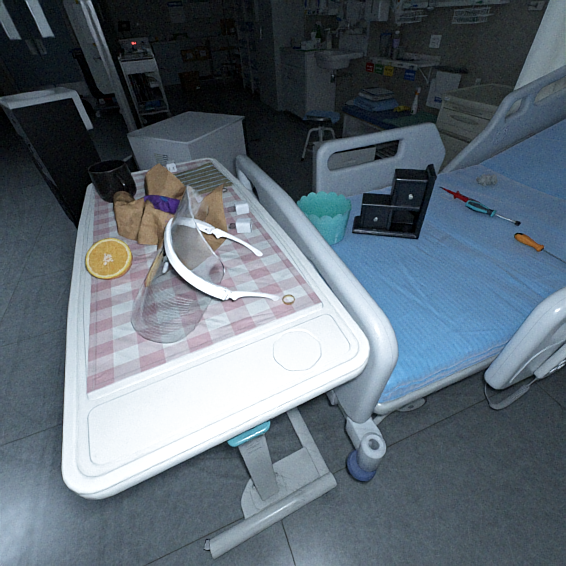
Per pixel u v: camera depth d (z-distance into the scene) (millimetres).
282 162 3328
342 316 462
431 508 995
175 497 1057
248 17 5368
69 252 2236
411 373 694
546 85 1434
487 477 1051
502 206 1202
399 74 3020
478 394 1271
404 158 1391
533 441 1127
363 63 3466
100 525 1010
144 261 597
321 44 3922
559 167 1339
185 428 352
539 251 979
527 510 978
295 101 4375
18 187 3209
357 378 579
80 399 387
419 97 2873
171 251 395
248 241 629
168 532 986
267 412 366
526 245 1010
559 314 545
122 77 4614
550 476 1043
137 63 3936
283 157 3439
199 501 1044
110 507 1046
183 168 953
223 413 364
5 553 969
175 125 2248
